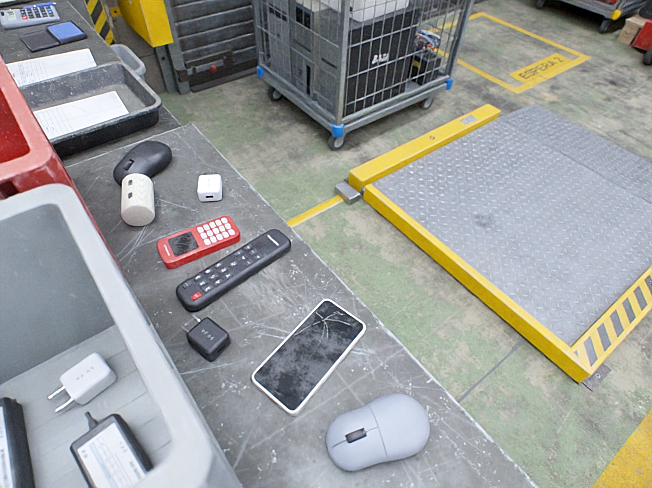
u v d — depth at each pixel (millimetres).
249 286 564
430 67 2095
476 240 1647
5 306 390
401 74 1997
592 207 1795
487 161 1984
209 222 619
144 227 628
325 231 1713
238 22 2338
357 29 1638
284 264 591
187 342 507
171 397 247
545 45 2962
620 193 1861
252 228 634
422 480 417
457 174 1913
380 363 497
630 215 1769
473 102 2419
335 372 488
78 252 401
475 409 1254
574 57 2850
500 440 1198
